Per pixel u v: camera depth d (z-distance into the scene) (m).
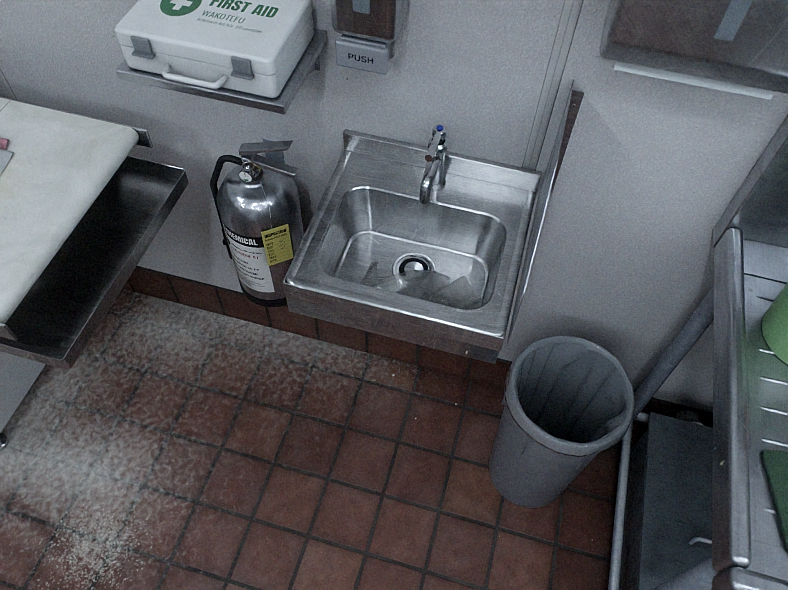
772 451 0.995
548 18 1.055
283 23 1.068
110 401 1.983
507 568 1.748
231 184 1.397
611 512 1.840
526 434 1.477
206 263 1.949
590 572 1.749
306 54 1.145
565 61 1.106
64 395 1.989
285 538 1.775
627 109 1.148
